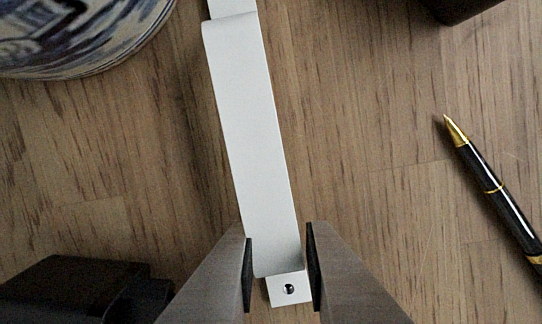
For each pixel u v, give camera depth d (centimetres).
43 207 15.7
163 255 16.0
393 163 15.2
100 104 14.9
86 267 14.5
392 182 15.3
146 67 14.6
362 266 10.3
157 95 14.8
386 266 15.9
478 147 15.0
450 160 15.1
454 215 15.5
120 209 15.6
